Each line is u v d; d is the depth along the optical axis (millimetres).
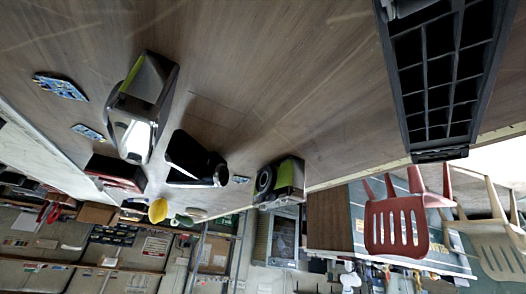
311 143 257
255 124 237
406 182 2196
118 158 424
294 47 143
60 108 270
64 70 201
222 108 219
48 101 259
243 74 172
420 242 1192
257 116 222
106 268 2307
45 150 430
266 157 314
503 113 169
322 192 2039
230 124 245
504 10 89
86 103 250
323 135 237
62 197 1157
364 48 137
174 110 235
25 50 184
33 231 2325
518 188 1996
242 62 161
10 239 2297
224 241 3264
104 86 214
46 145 400
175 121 257
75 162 501
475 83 131
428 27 112
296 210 3470
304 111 204
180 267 2887
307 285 3614
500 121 177
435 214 2198
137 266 2691
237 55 156
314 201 2103
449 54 110
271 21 130
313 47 141
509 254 1887
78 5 139
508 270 1882
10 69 212
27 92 247
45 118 304
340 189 1838
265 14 126
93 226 2656
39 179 775
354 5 115
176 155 255
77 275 2417
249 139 271
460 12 92
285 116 215
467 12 103
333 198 1879
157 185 596
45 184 901
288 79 170
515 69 134
